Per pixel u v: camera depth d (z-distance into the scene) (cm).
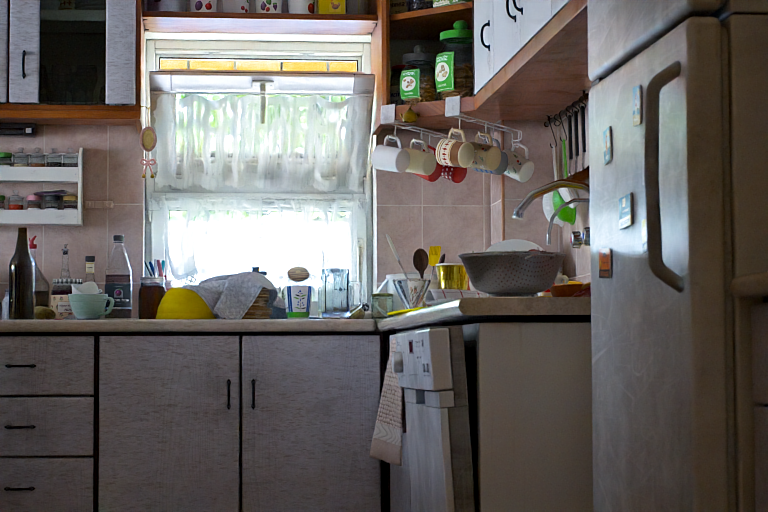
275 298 520.3
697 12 268.7
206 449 494.1
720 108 265.7
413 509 396.2
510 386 343.4
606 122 319.0
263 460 495.5
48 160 553.8
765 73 266.6
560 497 343.0
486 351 343.4
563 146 516.2
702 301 263.3
